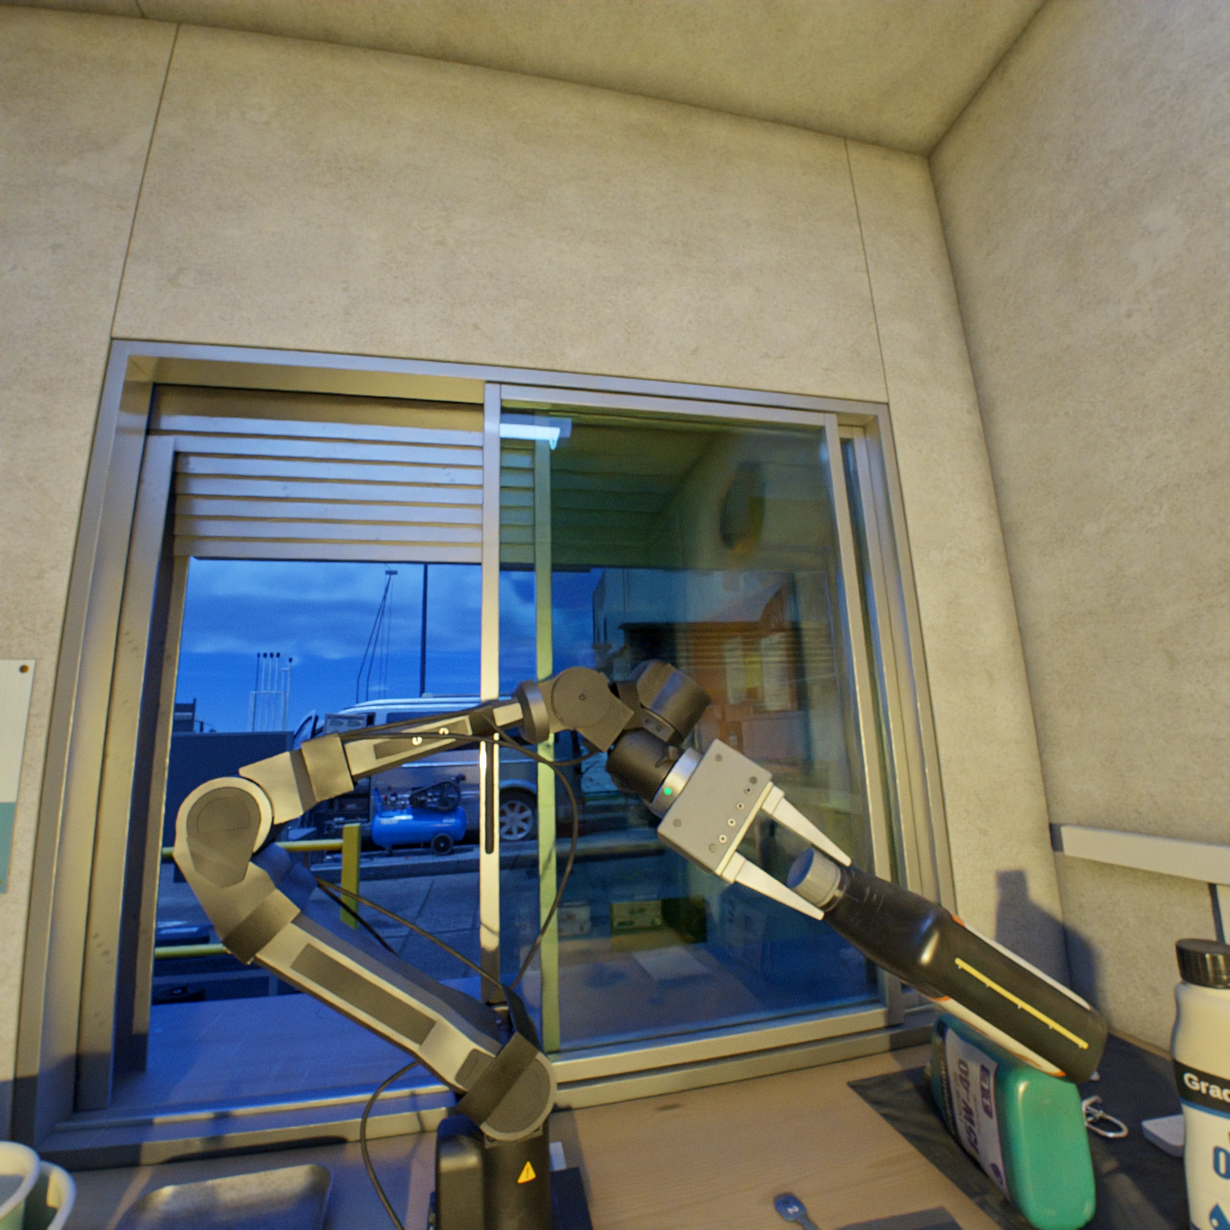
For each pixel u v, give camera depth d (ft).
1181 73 2.153
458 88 2.929
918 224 3.423
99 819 2.174
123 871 2.157
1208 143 2.081
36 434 2.186
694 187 3.113
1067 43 2.620
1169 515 2.272
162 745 2.496
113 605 2.279
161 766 2.479
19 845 1.915
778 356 2.995
